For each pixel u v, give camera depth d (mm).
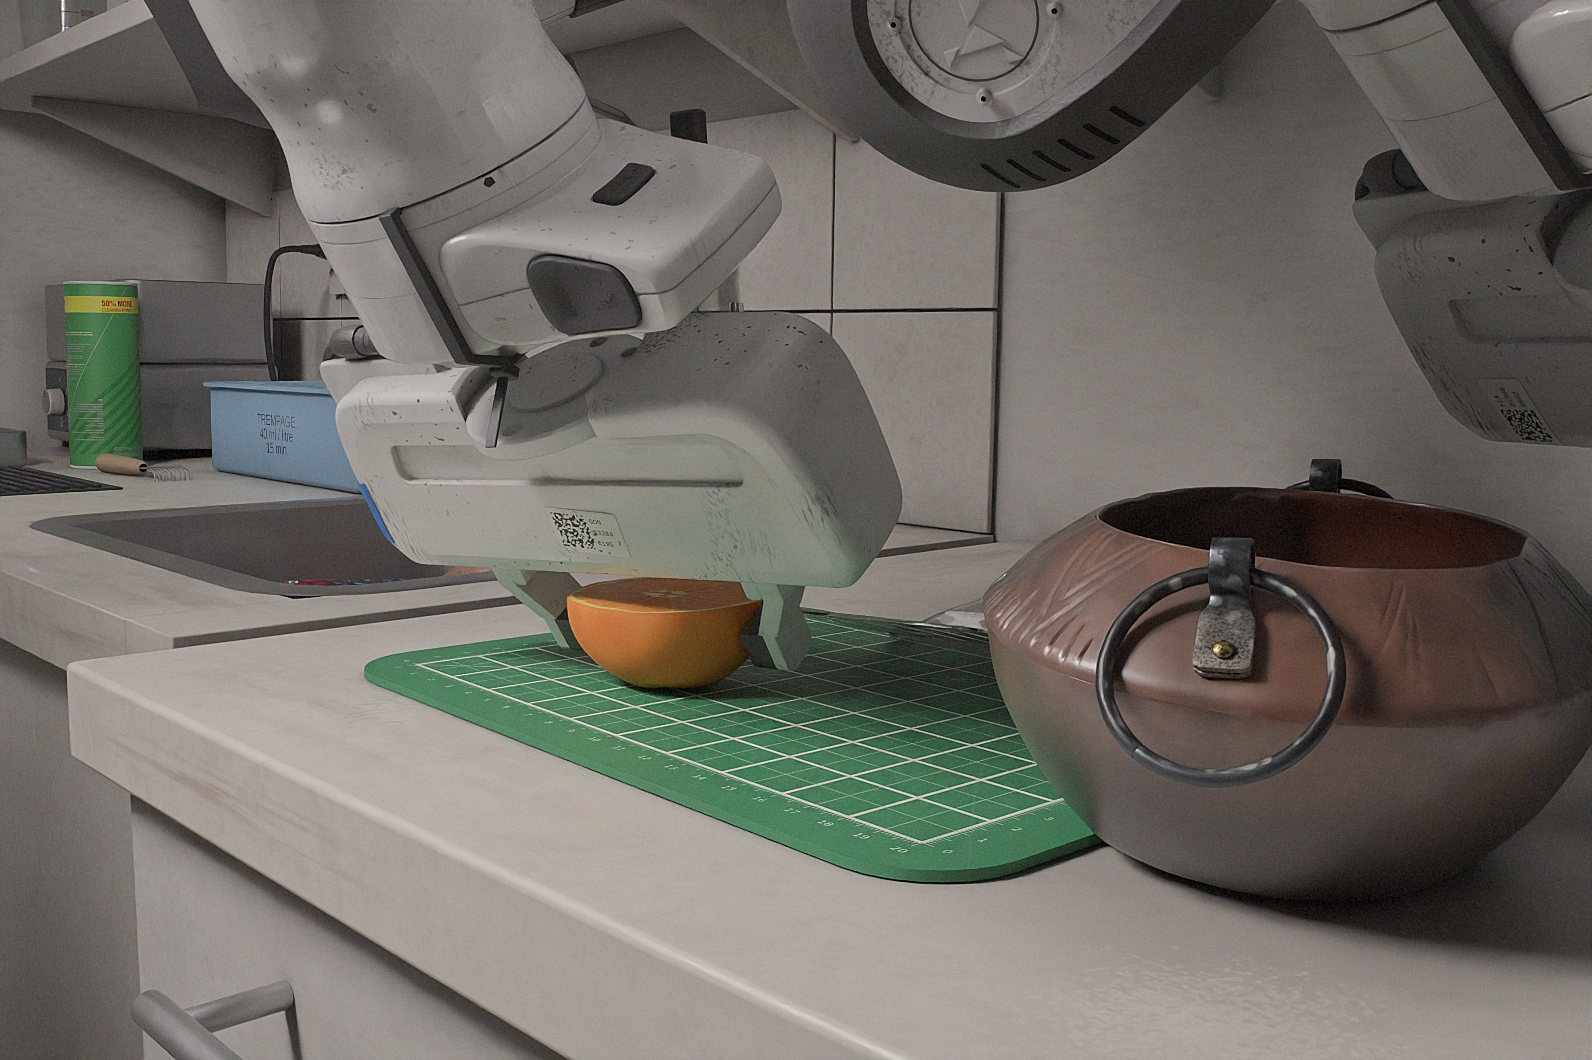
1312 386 816
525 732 444
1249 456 846
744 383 405
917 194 998
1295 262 818
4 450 1377
